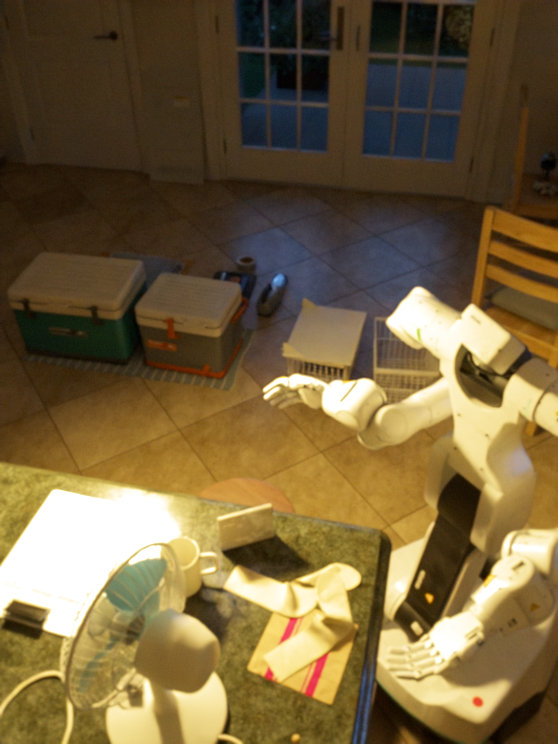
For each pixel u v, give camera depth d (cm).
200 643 98.6
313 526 151.8
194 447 297.2
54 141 519.0
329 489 277.7
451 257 414.8
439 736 184.6
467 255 416.2
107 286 326.1
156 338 324.1
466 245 425.4
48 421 311.7
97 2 446.7
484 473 144.9
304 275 402.9
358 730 119.4
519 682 180.3
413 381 327.9
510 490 144.0
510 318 287.5
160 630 99.3
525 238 251.9
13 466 168.9
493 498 144.5
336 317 327.7
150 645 98.3
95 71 476.7
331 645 129.7
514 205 370.2
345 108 453.6
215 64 454.8
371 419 147.8
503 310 292.1
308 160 482.2
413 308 141.8
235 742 116.5
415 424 148.9
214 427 306.4
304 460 290.3
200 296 322.1
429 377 319.6
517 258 260.0
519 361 124.1
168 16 441.8
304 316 329.0
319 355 305.5
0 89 501.8
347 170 480.2
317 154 478.0
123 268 338.4
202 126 484.3
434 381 304.9
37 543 149.2
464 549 161.4
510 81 419.0
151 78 469.4
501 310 292.1
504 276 269.5
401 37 419.0
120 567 98.1
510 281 268.5
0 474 165.5
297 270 407.3
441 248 423.3
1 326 369.2
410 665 111.4
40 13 458.9
